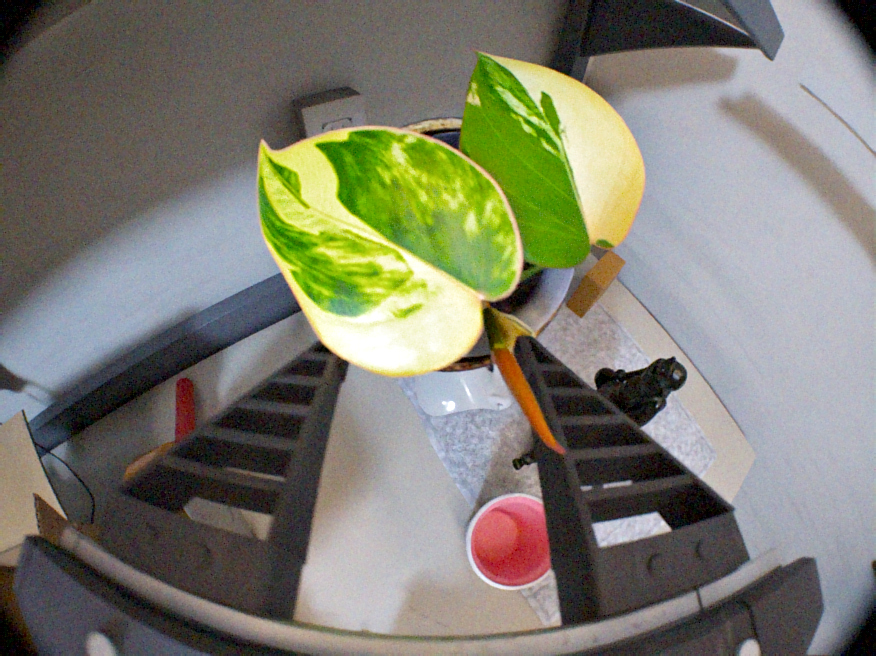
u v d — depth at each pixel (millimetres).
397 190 78
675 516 58
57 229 199
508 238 78
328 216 80
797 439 355
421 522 353
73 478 297
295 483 52
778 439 397
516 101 103
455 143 112
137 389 392
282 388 74
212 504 269
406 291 79
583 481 67
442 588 312
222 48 200
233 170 314
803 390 334
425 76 349
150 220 286
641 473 66
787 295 329
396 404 429
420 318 80
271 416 66
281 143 325
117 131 189
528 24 334
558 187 99
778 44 123
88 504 285
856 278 207
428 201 78
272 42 224
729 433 422
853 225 189
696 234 448
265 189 83
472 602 304
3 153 97
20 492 119
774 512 413
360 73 306
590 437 71
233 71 226
